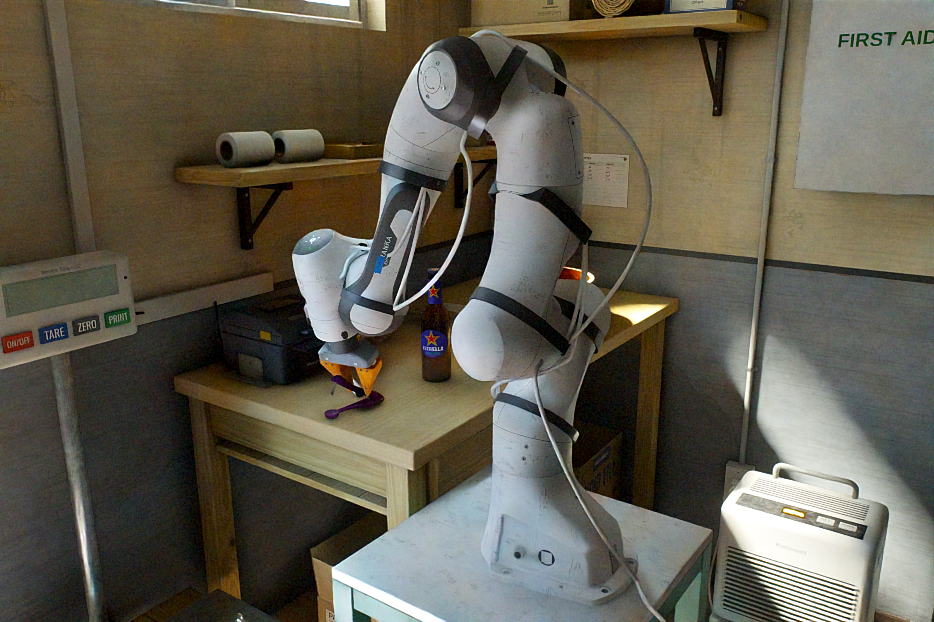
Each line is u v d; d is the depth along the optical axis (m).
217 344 1.697
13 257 1.320
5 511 1.370
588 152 2.283
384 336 1.829
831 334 2.004
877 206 1.881
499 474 1.061
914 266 1.863
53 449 1.426
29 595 1.429
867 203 1.892
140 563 1.616
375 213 2.062
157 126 1.505
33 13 1.290
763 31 1.943
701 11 1.854
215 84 1.598
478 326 0.940
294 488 1.959
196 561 1.736
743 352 2.146
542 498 1.037
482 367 0.947
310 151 1.649
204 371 1.628
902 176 1.707
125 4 1.417
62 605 1.486
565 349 0.994
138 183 1.489
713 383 2.215
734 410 2.197
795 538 1.717
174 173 1.550
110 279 1.344
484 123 0.937
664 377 2.298
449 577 1.055
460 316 0.969
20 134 1.301
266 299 1.794
